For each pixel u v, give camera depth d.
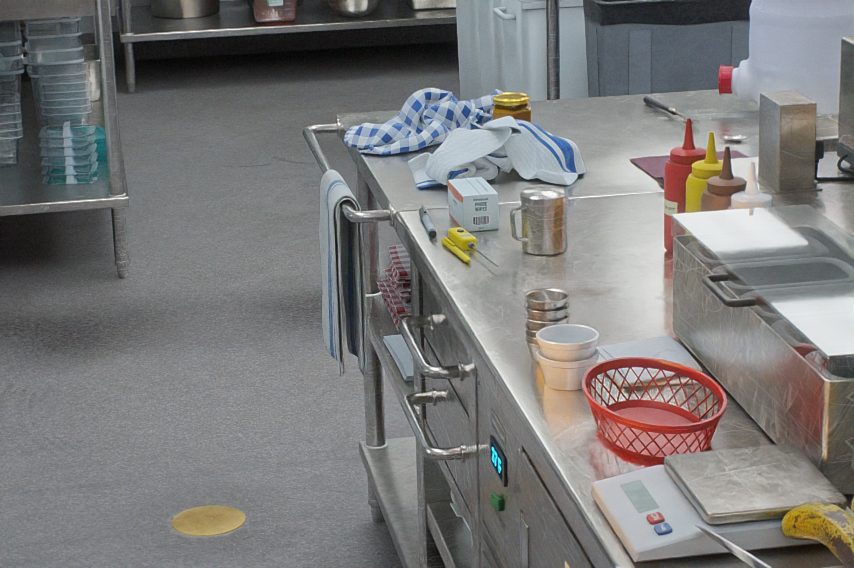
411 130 3.817
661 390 2.445
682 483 2.120
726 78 3.955
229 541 4.193
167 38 8.433
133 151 7.505
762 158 3.252
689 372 2.419
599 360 2.596
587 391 2.354
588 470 2.271
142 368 5.223
